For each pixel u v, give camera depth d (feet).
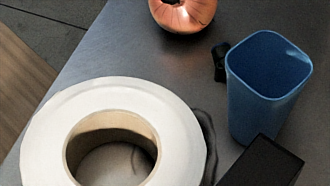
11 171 1.488
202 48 1.784
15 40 2.621
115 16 1.876
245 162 1.164
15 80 2.462
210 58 1.757
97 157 1.523
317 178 1.482
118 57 1.757
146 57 1.758
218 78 1.676
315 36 1.827
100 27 1.842
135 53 1.768
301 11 1.904
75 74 1.712
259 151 1.181
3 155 2.209
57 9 6.050
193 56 1.762
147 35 1.819
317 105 1.642
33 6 6.085
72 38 5.767
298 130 1.584
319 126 1.593
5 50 2.579
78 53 1.767
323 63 1.750
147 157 1.523
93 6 6.079
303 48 1.790
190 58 1.757
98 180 1.477
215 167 1.504
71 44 5.712
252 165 1.159
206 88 1.680
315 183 1.472
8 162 1.507
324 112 1.625
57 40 5.748
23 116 2.335
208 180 1.480
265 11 1.899
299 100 1.654
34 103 2.380
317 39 1.818
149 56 1.761
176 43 1.797
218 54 1.682
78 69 1.725
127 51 1.774
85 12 6.017
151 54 1.766
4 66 2.515
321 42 1.809
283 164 1.160
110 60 1.749
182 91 1.672
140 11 1.892
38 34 5.805
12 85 2.443
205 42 1.801
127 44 1.793
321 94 1.669
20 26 5.883
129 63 1.741
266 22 1.865
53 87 1.678
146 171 1.497
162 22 1.731
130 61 1.747
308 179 1.480
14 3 6.121
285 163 1.162
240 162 1.164
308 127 1.591
